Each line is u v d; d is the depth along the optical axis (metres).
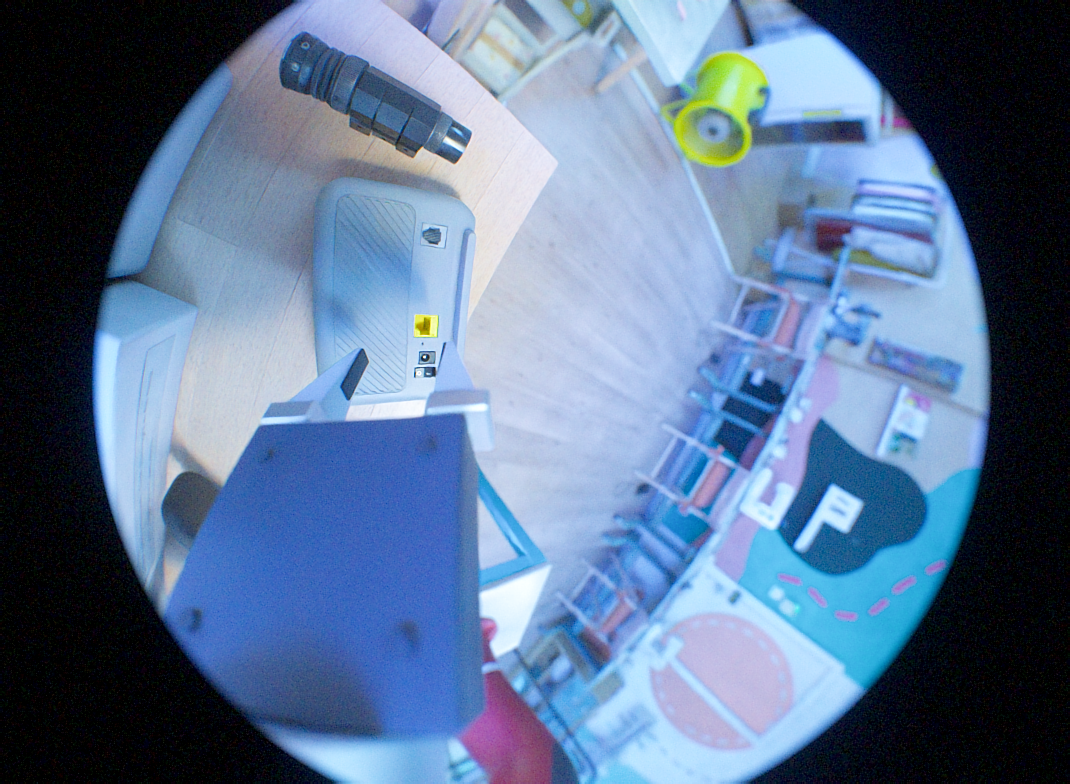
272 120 0.113
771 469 2.123
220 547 0.053
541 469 1.558
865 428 1.696
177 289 0.115
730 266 2.003
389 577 0.056
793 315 1.746
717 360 2.335
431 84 0.152
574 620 2.659
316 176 0.141
